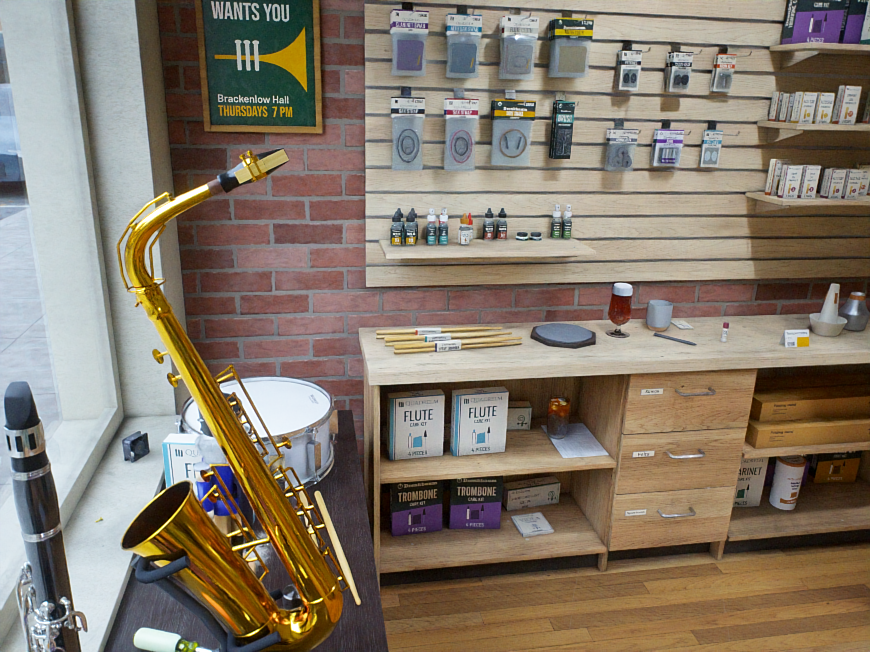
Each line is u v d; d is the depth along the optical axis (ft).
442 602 7.308
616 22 7.030
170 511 3.548
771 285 8.385
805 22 7.133
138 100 5.735
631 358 6.942
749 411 7.422
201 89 6.582
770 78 7.493
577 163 7.422
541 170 7.379
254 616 3.501
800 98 7.047
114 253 6.083
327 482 5.738
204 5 6.392
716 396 7.289
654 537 7.740
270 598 3.617
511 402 8.026
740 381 7.281
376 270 7.413
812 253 8.262
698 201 7.800
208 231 7.055
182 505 3.242
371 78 6.797
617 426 7.298
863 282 8.601
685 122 7.539
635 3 7.003
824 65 7.551
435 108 6.990
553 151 7.220
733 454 7.566
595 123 7.319
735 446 7.536
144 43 5.799
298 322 7.519
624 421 7.214
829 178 7.386
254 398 6.033
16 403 1.881
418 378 6.529
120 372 6.423
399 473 7.024
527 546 7.661
